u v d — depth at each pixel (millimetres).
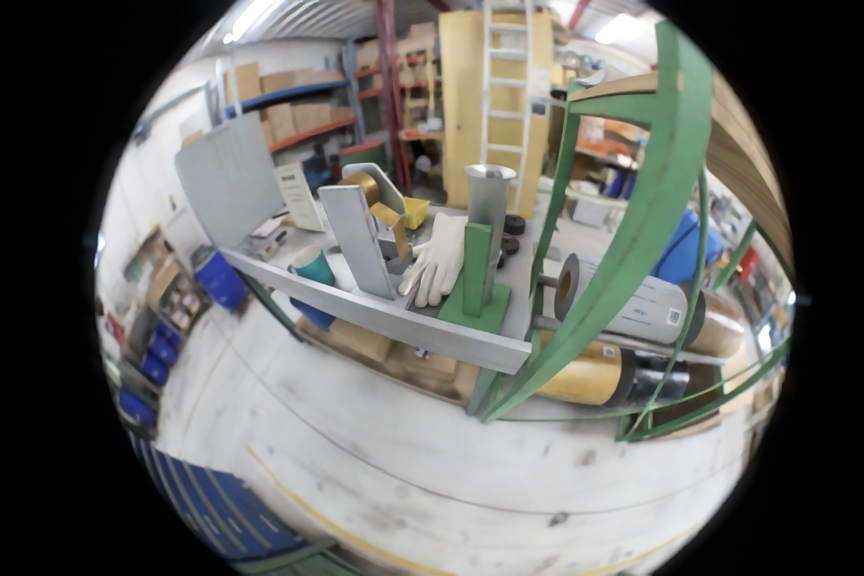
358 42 1744
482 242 259
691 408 402
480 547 475
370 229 290
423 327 321
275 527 323
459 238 549
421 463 823
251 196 713
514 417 962
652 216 94
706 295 252
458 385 906
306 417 950
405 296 426
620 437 721
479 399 652
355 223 291
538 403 998
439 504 668
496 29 719
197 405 773
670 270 1059
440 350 367
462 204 2238
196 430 611
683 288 344
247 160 605
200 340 1240
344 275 497
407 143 2568
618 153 2579
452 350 349
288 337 1335
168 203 838
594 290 175
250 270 532
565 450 791
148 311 723
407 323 331
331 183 3396
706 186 54
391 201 317
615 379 538
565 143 378
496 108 1364
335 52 2087
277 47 998
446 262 487
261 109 1613
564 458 762
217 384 972
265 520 323
